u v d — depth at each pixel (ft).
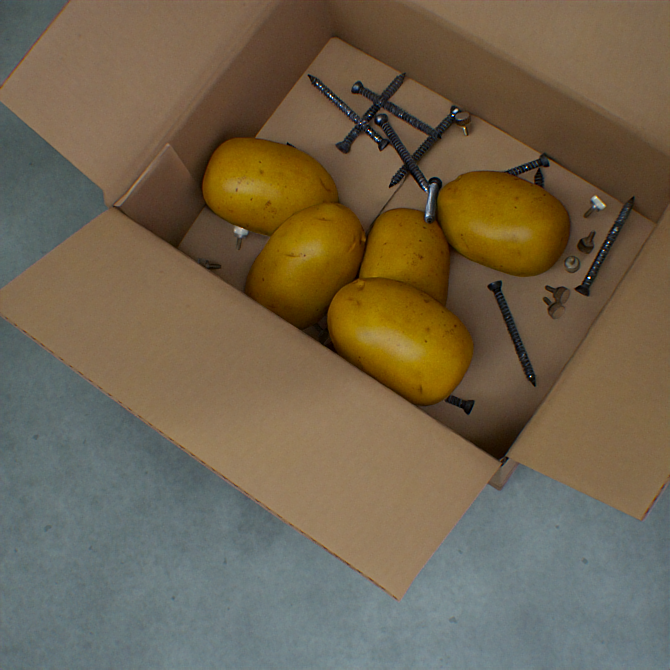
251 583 2.747
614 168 2.677
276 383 2.304
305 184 2.735
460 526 2.716
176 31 2.487
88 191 3.045
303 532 2.105
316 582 2.728
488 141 2.919
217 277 2.463
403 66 2.941
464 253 2.727
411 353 2.424
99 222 2.491
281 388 2.299
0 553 2.843
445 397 2.493
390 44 2.859
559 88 2.485
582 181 2.862
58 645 2.769
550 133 2.737
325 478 2.182
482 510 2.718
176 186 2.732
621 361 2.223
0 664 2.775
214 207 2.752
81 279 2.375
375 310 2.442
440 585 2.689
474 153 2.916
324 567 2.734
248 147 2.733
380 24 2.780
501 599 2.662
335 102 2.905
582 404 2.233
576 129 2.618
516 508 2.708
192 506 2.810
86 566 2.808
